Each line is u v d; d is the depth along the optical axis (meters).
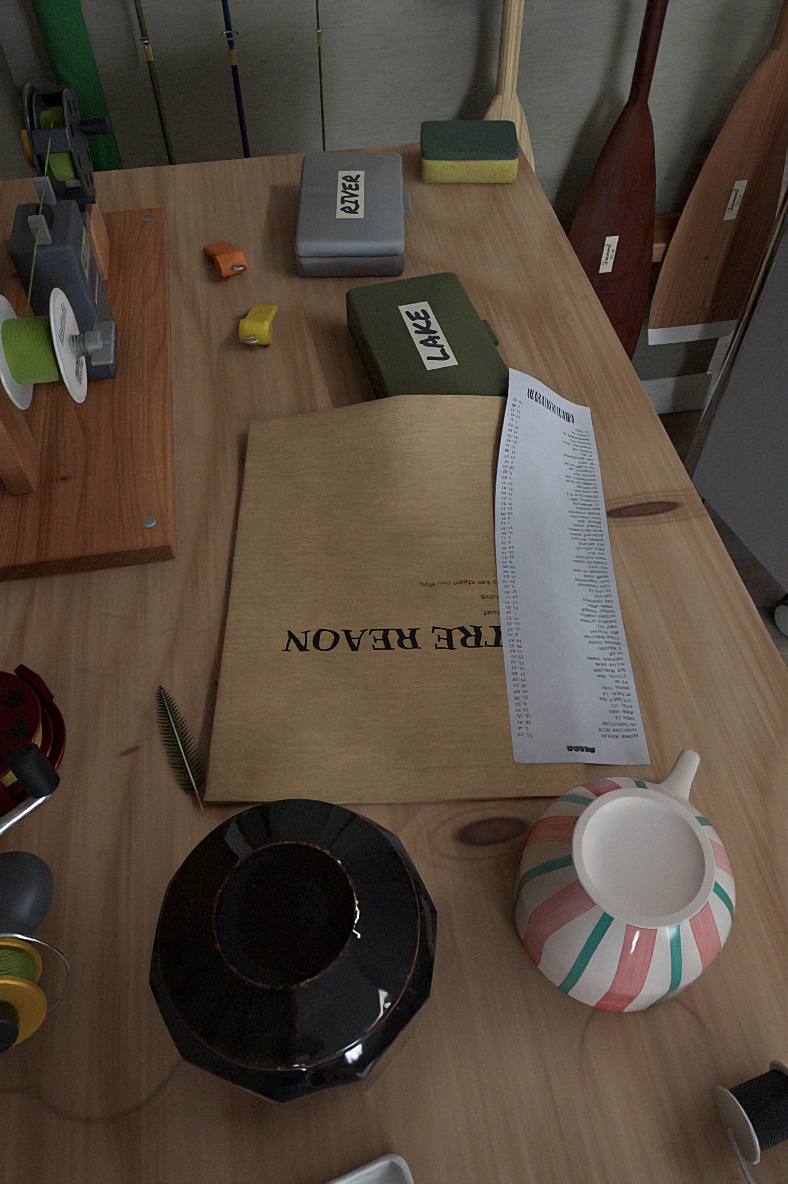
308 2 1.209
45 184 0.585
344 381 0.684
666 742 0.498
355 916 0.319
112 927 0.438
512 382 0.624
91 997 0.419
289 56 1.260
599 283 1.566
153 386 0.655
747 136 1.389
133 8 1.179
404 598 0.553
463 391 0.626
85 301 0.603
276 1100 0.313
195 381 0.685
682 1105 0.392
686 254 1.552
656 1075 0.399
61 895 0.448
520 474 0.605
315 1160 0.380
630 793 0.400
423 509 0.595
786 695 0.516
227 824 0.352
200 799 0.479
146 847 0.463
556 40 1.305
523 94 1.361
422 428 0.610
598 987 0.387
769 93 1.337
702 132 1.462
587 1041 0.407
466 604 0.550
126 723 0.507
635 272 1.563
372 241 0.740
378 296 0.693
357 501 0.599
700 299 1.636
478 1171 0.377
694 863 0.383
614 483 0.619
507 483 0.601
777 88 1.334
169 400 0.650
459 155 0.834
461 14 1.255
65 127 0.629
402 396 0.613
